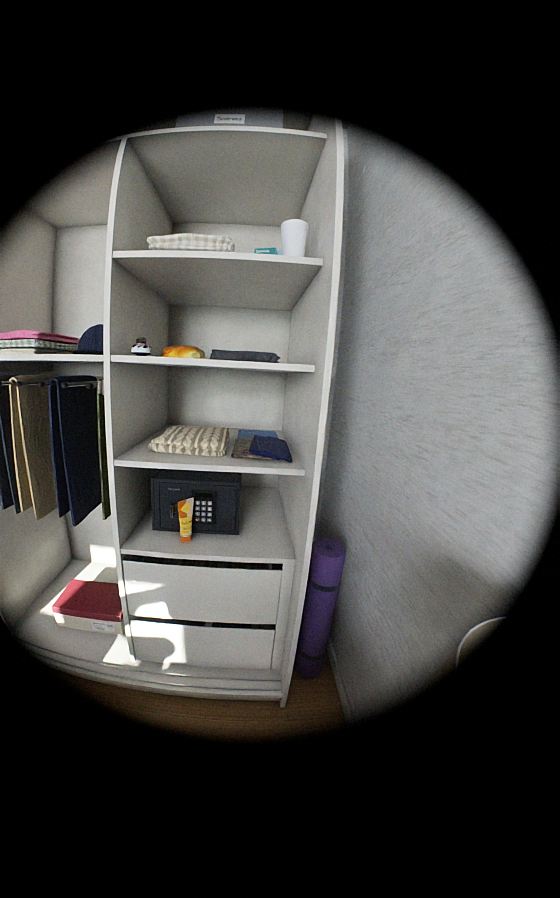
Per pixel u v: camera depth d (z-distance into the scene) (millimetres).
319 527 1476
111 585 1196
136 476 975
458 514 504
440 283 578
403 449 726
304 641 982
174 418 1343
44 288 1158
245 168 800
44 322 1191
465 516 485
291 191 913
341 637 1022
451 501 528
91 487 1069
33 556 1165
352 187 1119
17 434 889
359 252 1065
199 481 934
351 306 1157
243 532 995
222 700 897
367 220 976
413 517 656
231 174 834
